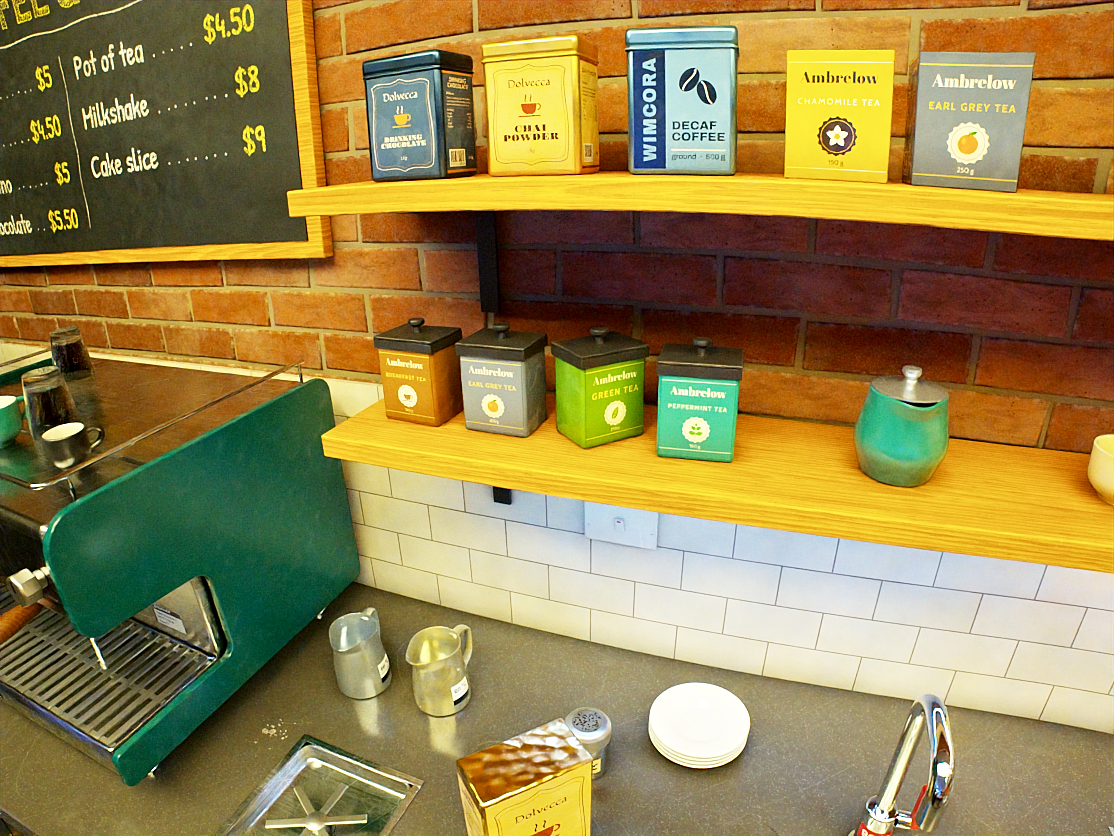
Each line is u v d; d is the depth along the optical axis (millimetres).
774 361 852
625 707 978
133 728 827
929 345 766
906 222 517
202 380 1124
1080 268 664
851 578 902
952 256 720
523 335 839
